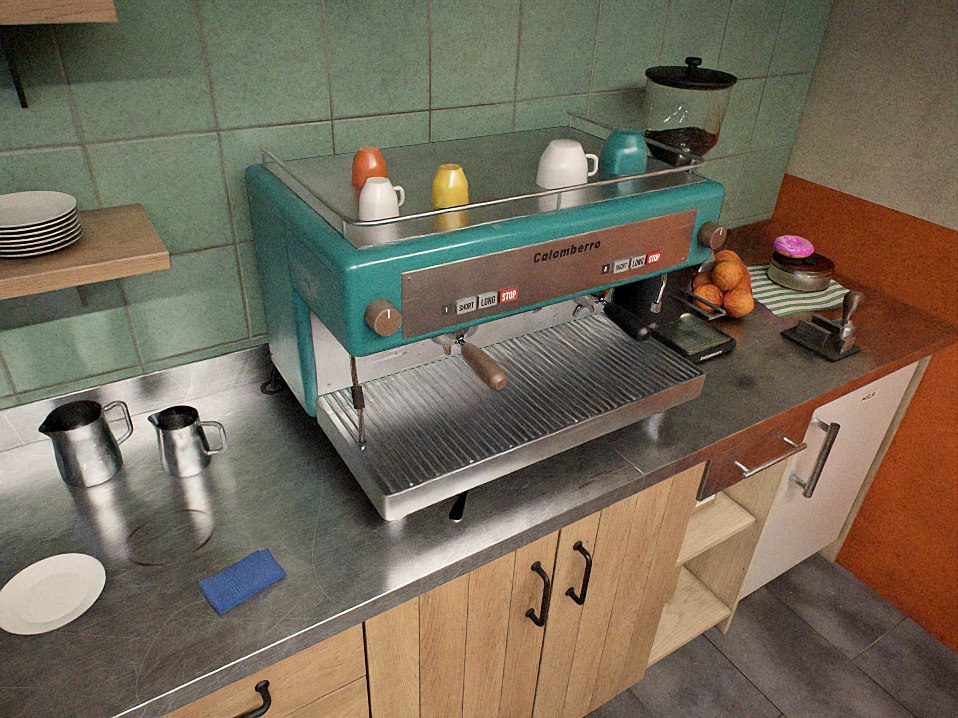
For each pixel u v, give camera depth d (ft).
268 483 3.779
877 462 6.546
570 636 4.628
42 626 2.941
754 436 4.496
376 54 3.979
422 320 3.070
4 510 3.532
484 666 4.190
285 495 3.707
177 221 3.833
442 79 4.274
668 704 5.900
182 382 4.298
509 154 4.066
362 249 2.840
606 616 4.781
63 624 2.932
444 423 3.937
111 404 3.753
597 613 4.680
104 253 3.125
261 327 4.431
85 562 3.225
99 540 3.392
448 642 3.835
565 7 4.494
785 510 5.920
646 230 3.585
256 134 3.836
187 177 3.750
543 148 4.205
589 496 3.798
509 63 4.472
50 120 3.294
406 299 2.967
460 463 3.448
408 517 3.608
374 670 3.578
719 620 6.257
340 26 3.798
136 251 3.158
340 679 3.456
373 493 3.347
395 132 4.277
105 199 3.586
